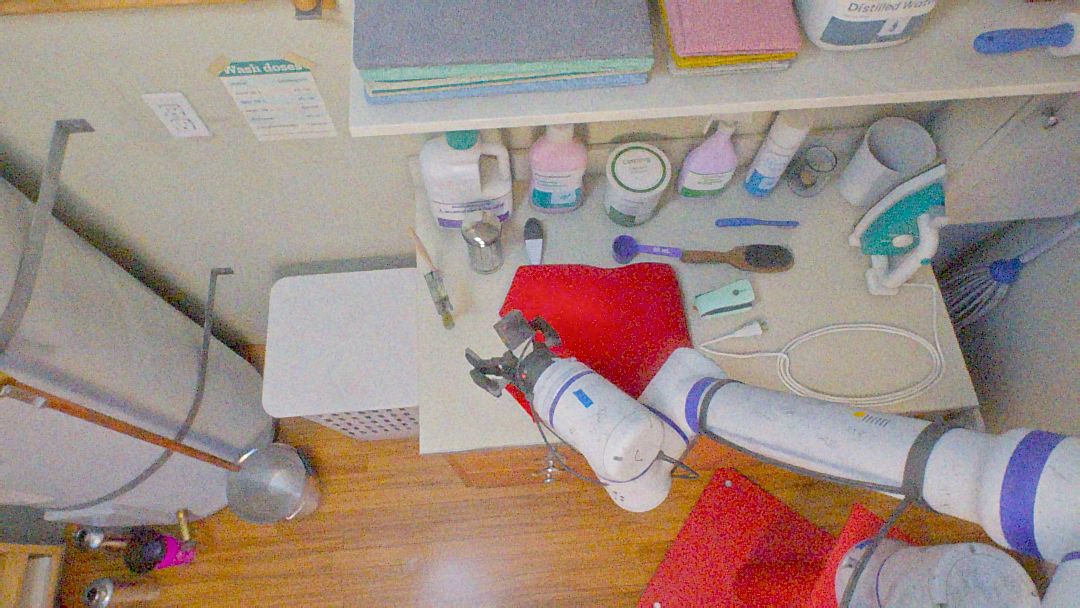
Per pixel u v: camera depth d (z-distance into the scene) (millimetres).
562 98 811
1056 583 489
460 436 1181
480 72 766
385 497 2009
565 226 1347
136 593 1784
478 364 986
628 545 1962
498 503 2005
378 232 1576
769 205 1371
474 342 1250
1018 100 1114
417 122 795
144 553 1765
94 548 1731
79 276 1171
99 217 1415
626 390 1142
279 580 1917
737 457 1750
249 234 1534
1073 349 1651
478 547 1956
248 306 1910
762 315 1276
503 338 907
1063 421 1698
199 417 1584
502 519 1987
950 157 1294
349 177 1356
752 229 1348
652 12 866
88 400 1211
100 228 1455
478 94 805
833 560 1221
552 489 2022
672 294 1234
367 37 760
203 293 1805
